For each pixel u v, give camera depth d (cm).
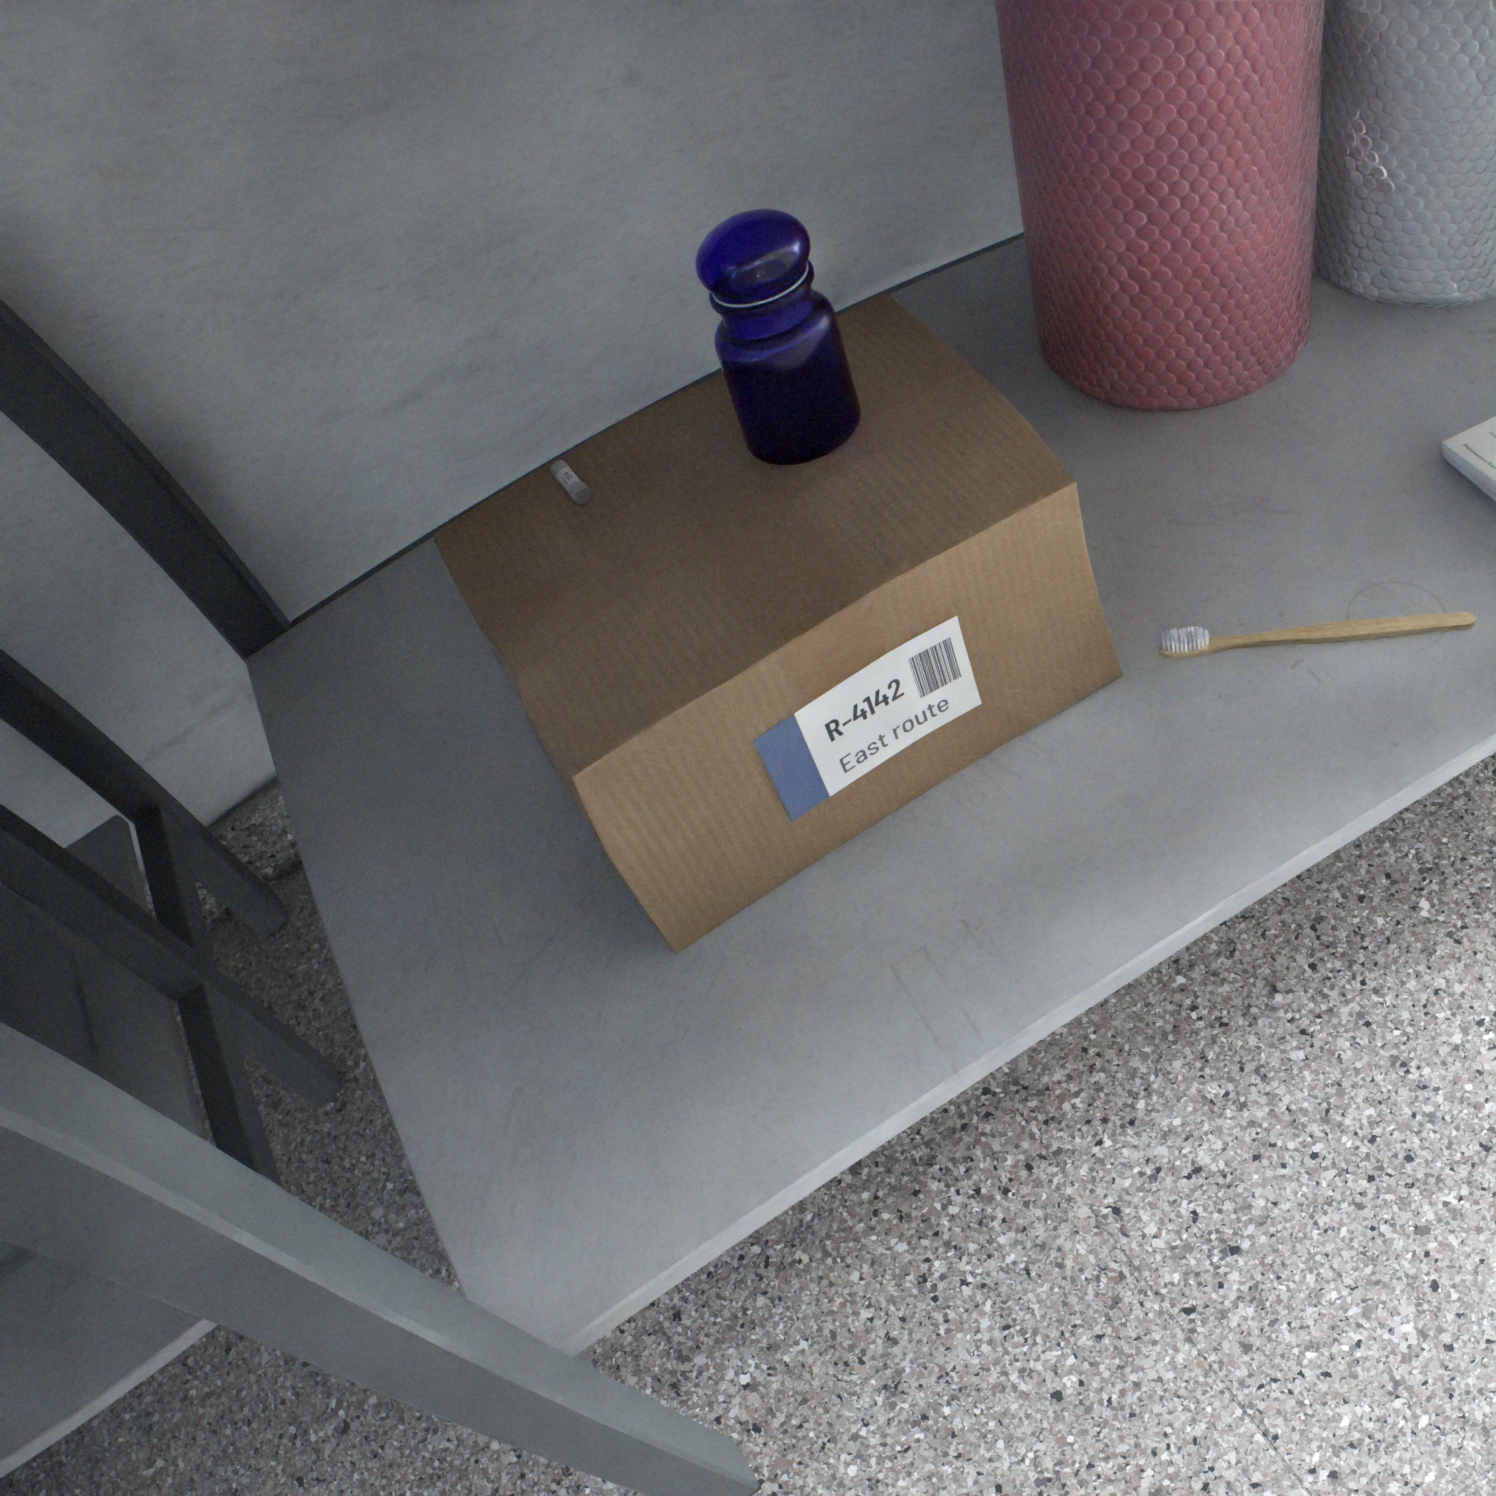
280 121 62.4
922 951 70.3
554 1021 68.2
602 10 68.2
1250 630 79.8
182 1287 34.1
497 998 68.7
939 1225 90.1
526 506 63.5
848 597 60.0
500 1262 62.5
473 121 68.6
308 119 63.1
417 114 66.3
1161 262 77.7
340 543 84.6
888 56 82.9
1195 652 78.4
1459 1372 86.9
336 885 71.8
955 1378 85.9
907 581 61.3
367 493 83.2
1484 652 79.5
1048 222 76.3
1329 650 79.3
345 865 72.4
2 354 58.6
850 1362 86.0
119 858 78.0
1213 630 79.8
